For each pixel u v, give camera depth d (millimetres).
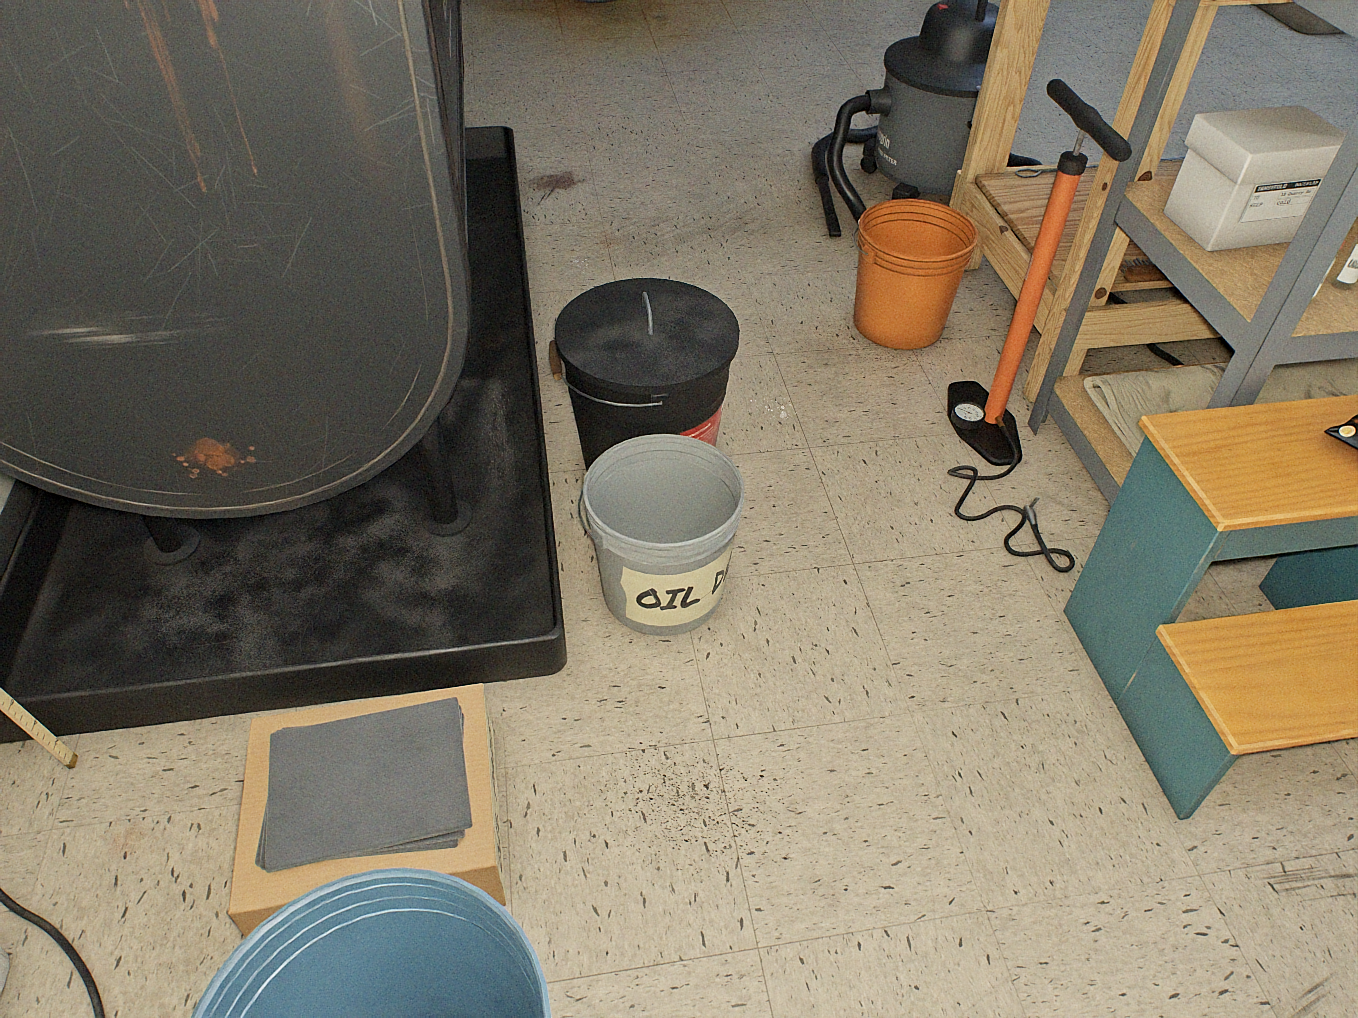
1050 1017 1202
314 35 941
